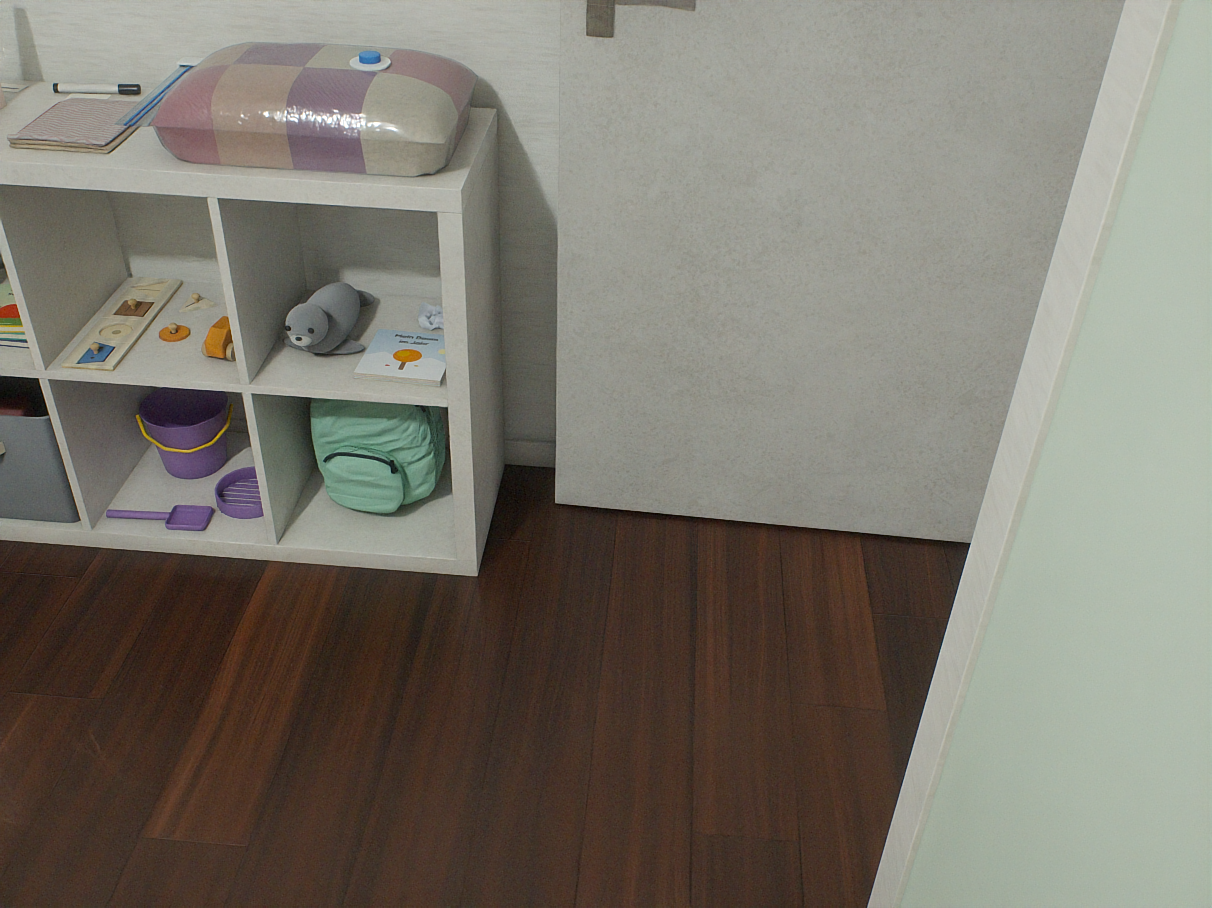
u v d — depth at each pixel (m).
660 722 1.901
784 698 1.952
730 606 2.128
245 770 1.796
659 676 1.983
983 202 1.880
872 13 1.730
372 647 2.015
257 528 2.202
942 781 0.885
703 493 2.285
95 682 1.930
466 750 1.842
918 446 2.166
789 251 1.967
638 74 1.821
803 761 1.846
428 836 1.711
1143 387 0.569
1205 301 0.510
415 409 2.112
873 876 1.682
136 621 2.047
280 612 2.077
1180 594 0.514
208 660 1.978
